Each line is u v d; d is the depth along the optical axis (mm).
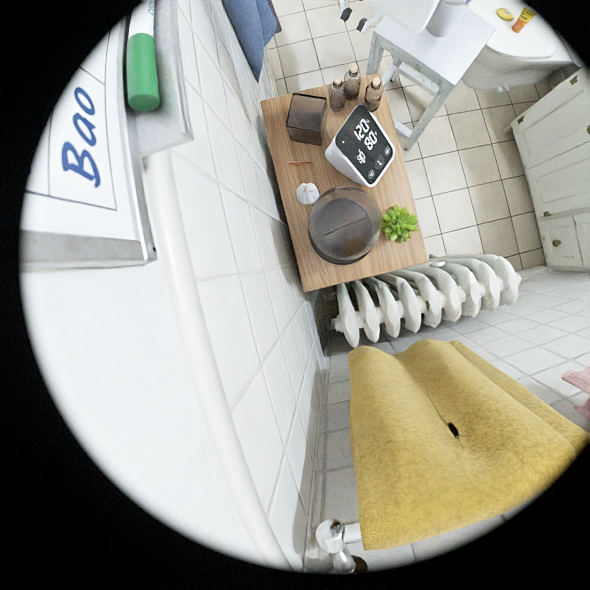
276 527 217
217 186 302
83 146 110
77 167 105
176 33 152
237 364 246
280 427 312
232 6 517
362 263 649
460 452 283
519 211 1445
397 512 223
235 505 169
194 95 284
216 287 243
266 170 642
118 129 138
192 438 153
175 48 148
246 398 245
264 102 654
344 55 1457
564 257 1188
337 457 440
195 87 291
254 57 691
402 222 575
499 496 210
